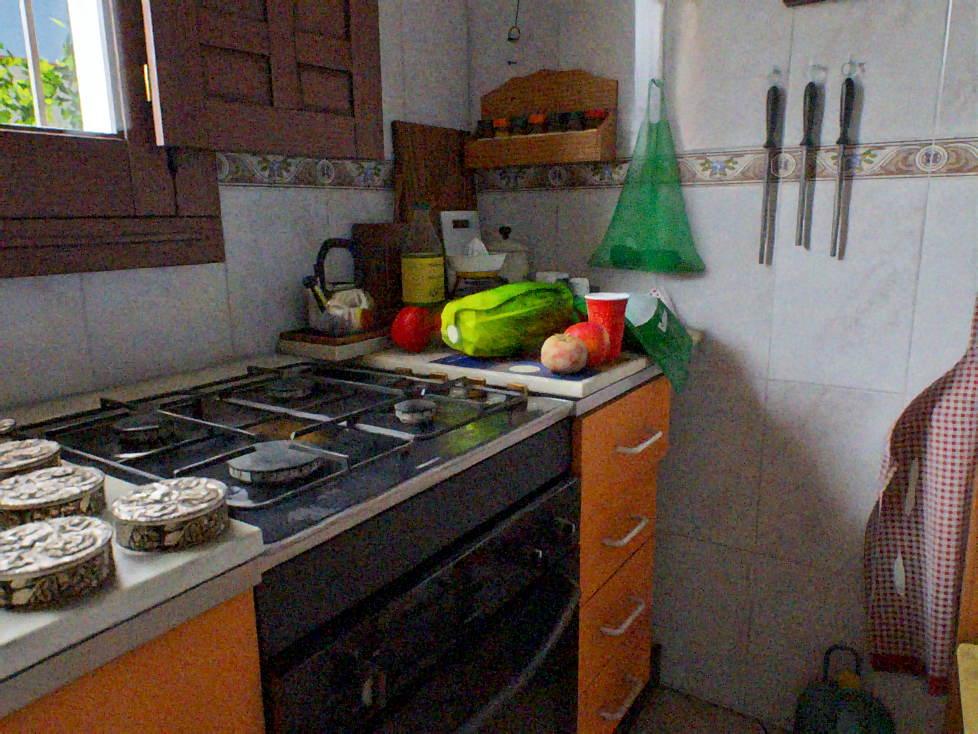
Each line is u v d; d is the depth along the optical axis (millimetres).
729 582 1648
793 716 1621
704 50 1470
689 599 1712
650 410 1348
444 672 852
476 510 914
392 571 784
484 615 915
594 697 1320
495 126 1706
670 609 1745
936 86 1265
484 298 1242
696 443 1632
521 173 1757
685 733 1628
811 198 1409
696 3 1462
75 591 491
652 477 1456
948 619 1355
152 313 1159
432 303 1448
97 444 906
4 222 947
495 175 1799
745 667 1664
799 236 1412
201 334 1238
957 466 1324
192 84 1094
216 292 1254
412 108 1629
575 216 1697
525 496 1035
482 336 1217
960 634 1215
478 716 822
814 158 1393
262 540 603
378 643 742
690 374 1610
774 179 1440
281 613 655
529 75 1687
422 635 806
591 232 1682
